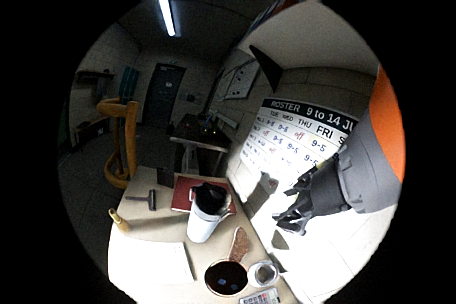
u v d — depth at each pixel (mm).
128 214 193
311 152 238
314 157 227
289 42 163
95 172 493
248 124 597
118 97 486
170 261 142
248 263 214
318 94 222
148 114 2508
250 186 481
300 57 209
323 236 125
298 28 81
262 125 462
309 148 246
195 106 2875
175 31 819
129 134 408
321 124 212
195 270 149
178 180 465
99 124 928
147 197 306
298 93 301
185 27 749
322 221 150
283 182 311
